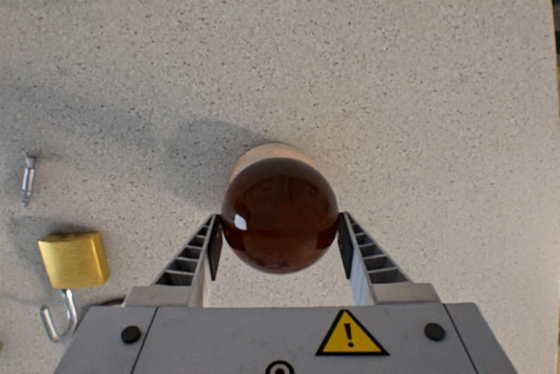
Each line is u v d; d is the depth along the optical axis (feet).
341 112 0.748
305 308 0.375
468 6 0.687
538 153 0.802
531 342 1.004
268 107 0.737
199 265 0.499
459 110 0.758
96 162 0.755
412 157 0.789
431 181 0.811
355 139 0.769
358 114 0.751
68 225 0.800
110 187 0.776
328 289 0.895
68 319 0.839
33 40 0.666
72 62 0.685
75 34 0.668
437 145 0.783
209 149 0.760
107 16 0.661
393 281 0.492
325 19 0.684
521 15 0.696
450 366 0.307
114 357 0.326
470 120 0.767
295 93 0.730
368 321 0.357
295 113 0.744
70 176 0.762
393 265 0.490
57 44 0.672
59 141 0.736
